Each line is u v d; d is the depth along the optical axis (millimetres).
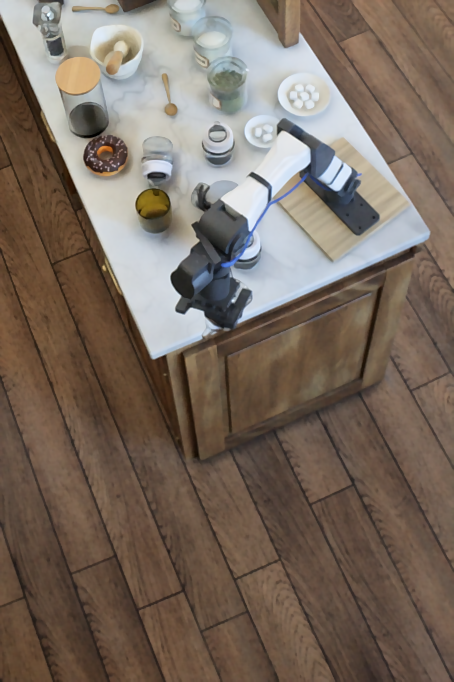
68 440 3027
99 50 2634
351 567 2682
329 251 2242
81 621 2718
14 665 2675
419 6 3739
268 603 2665
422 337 3025
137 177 2444
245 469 2891
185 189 2404
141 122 2533
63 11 2779
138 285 2283
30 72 2678
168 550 2794
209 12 2697
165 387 2569
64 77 2417
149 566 2776
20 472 2993
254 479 2869
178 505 2863
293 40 2573
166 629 2670
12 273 3383
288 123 1933
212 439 2718
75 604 2747
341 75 3621
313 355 2523
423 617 2571
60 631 2711
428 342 3013
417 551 2673
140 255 2325
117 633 2684
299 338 2405
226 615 2666
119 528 2852
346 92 3576
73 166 2491
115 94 2594
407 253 2303
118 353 3162
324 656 2560
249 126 2457
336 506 2785
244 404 2609
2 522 2914
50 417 3078
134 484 2919
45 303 3301
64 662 2660
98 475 2951
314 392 2738
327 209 2302
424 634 2545
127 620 2700
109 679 2617
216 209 1867
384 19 3731
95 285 3309
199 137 2480
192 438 2712
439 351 2990
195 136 2484
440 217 3242
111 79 2623
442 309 3064
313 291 2270
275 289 2223
